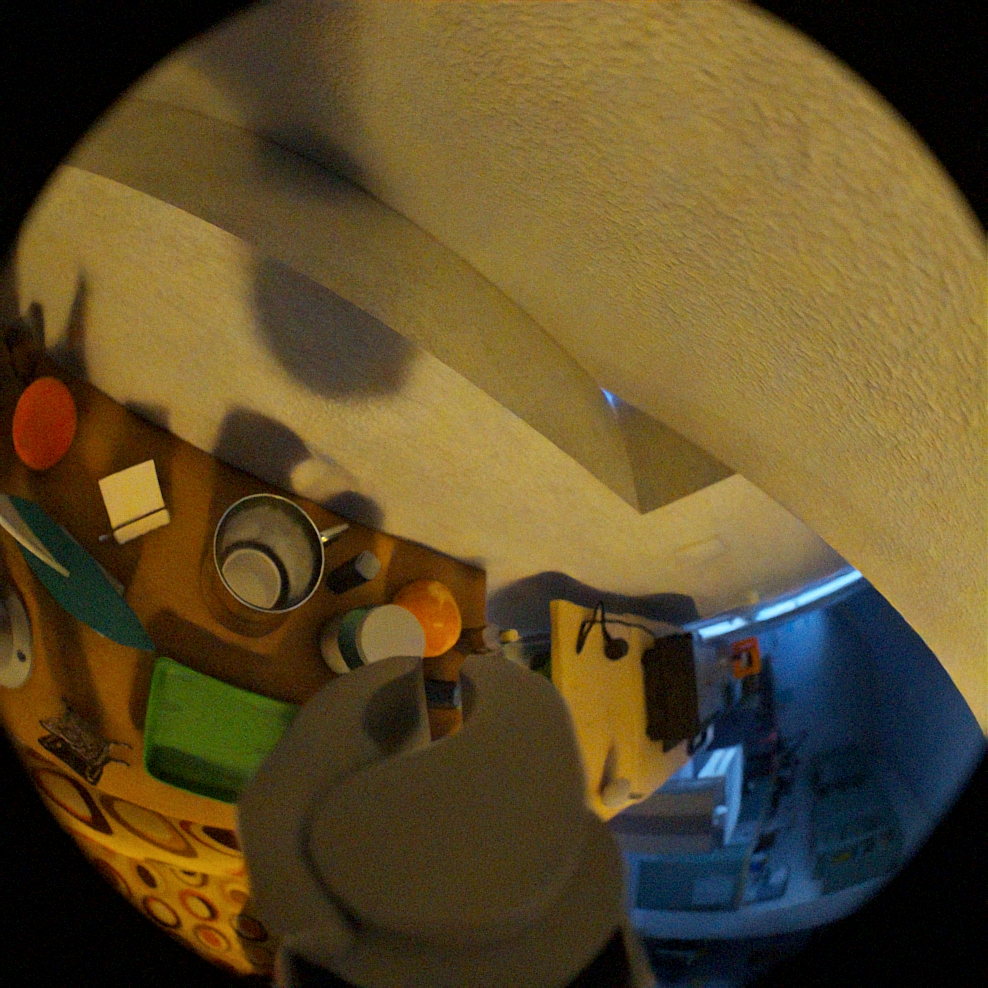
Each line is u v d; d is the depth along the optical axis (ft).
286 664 0.967
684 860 4.056
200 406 0.827
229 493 1.036
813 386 0.372
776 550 1.856
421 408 0.914
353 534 1.395
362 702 0.248
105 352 0.532
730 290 0.369
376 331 0.702
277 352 0.715
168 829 0.349
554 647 1.607
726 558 1.896
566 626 1.677
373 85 0.258
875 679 7.473
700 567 1.999
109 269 0.328
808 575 2.564
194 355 0.663
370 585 1.361
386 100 0.303
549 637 2.627
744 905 2.052
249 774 0.653
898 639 5.088
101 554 0.564
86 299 0.347
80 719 0.253
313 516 1.285
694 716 1.647
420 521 1.446
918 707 3.042
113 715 0.388
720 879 2.954
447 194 0.651
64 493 0.469
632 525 1.478
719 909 2.325
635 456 1.542
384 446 1.043
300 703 0.935
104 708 0.371
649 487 1.426
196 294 0.516
